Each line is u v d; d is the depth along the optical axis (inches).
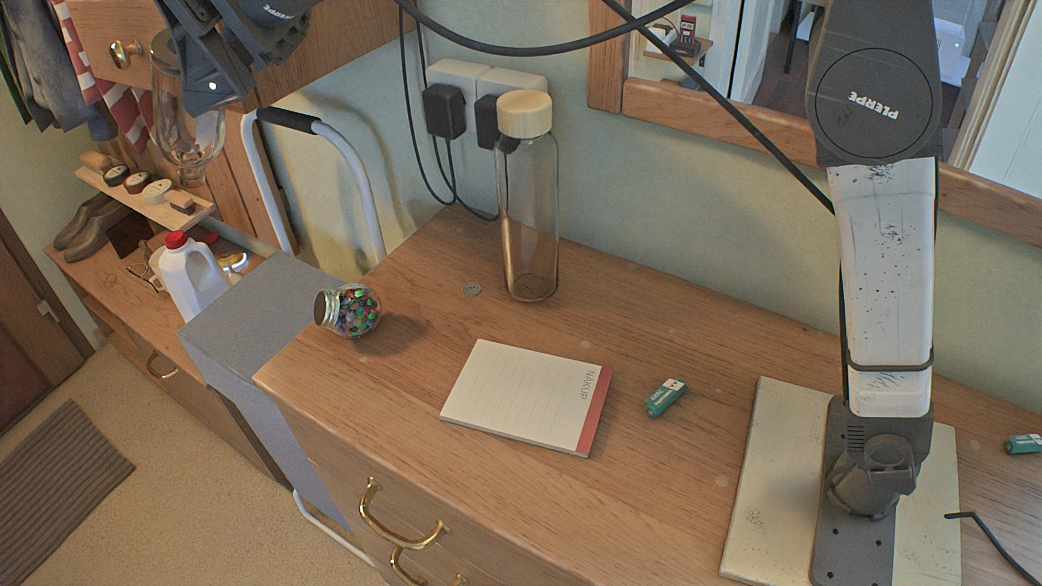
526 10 22.96
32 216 55.87
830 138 9.84
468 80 25.18
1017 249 17.31
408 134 31.53
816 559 16.42
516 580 22.83
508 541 18.85
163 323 46.51
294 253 45.52
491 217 31.58
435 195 30.33
